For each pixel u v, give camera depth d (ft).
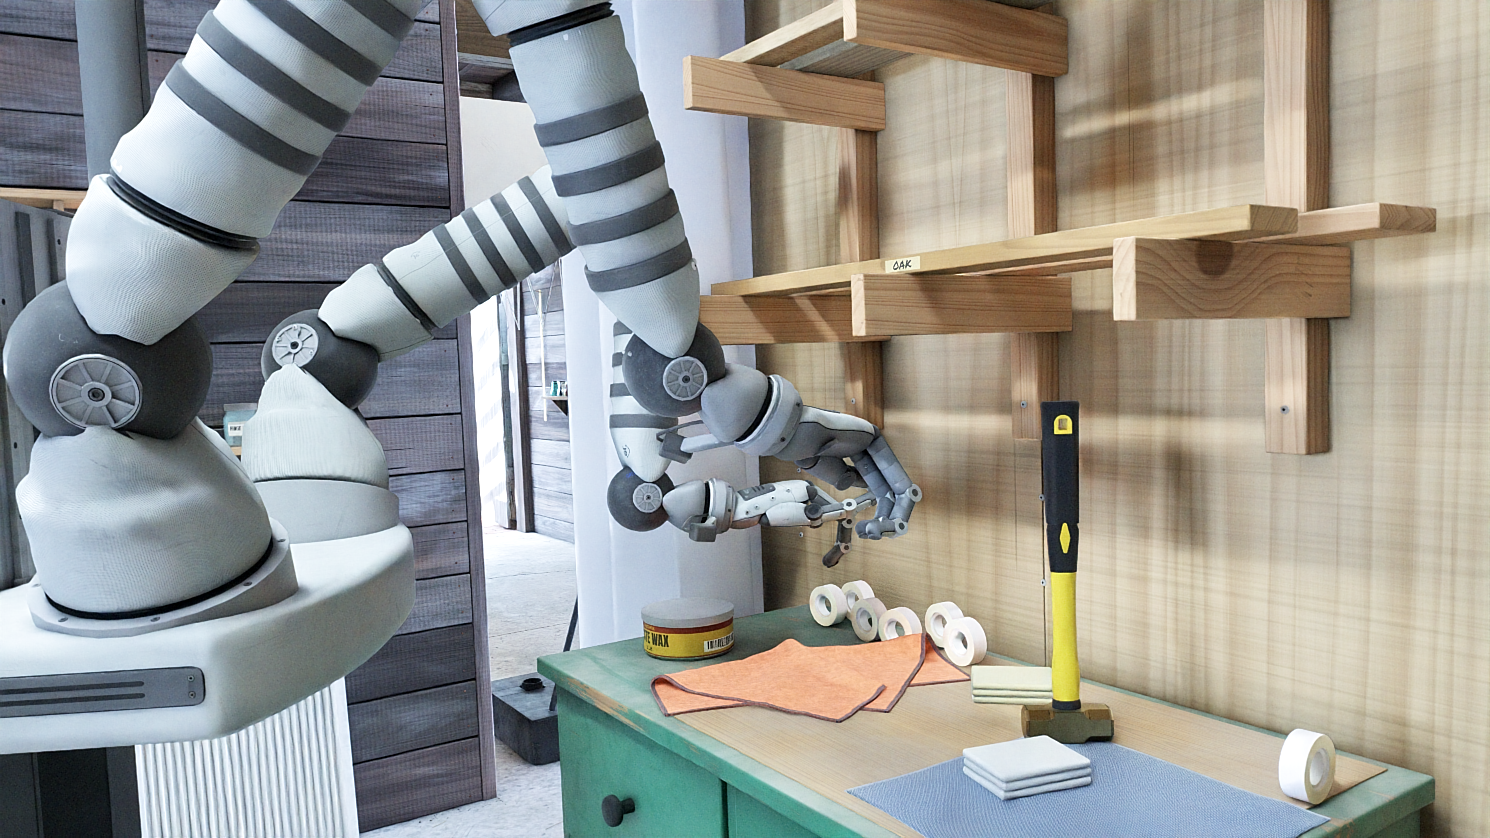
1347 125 3.014
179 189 2.117
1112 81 3.650
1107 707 3.179
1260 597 3.329
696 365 2.524
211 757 8.478
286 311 8.772
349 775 8.984
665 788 3.584
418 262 3.787
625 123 2.310
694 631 4.198
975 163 4.200
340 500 3.513
